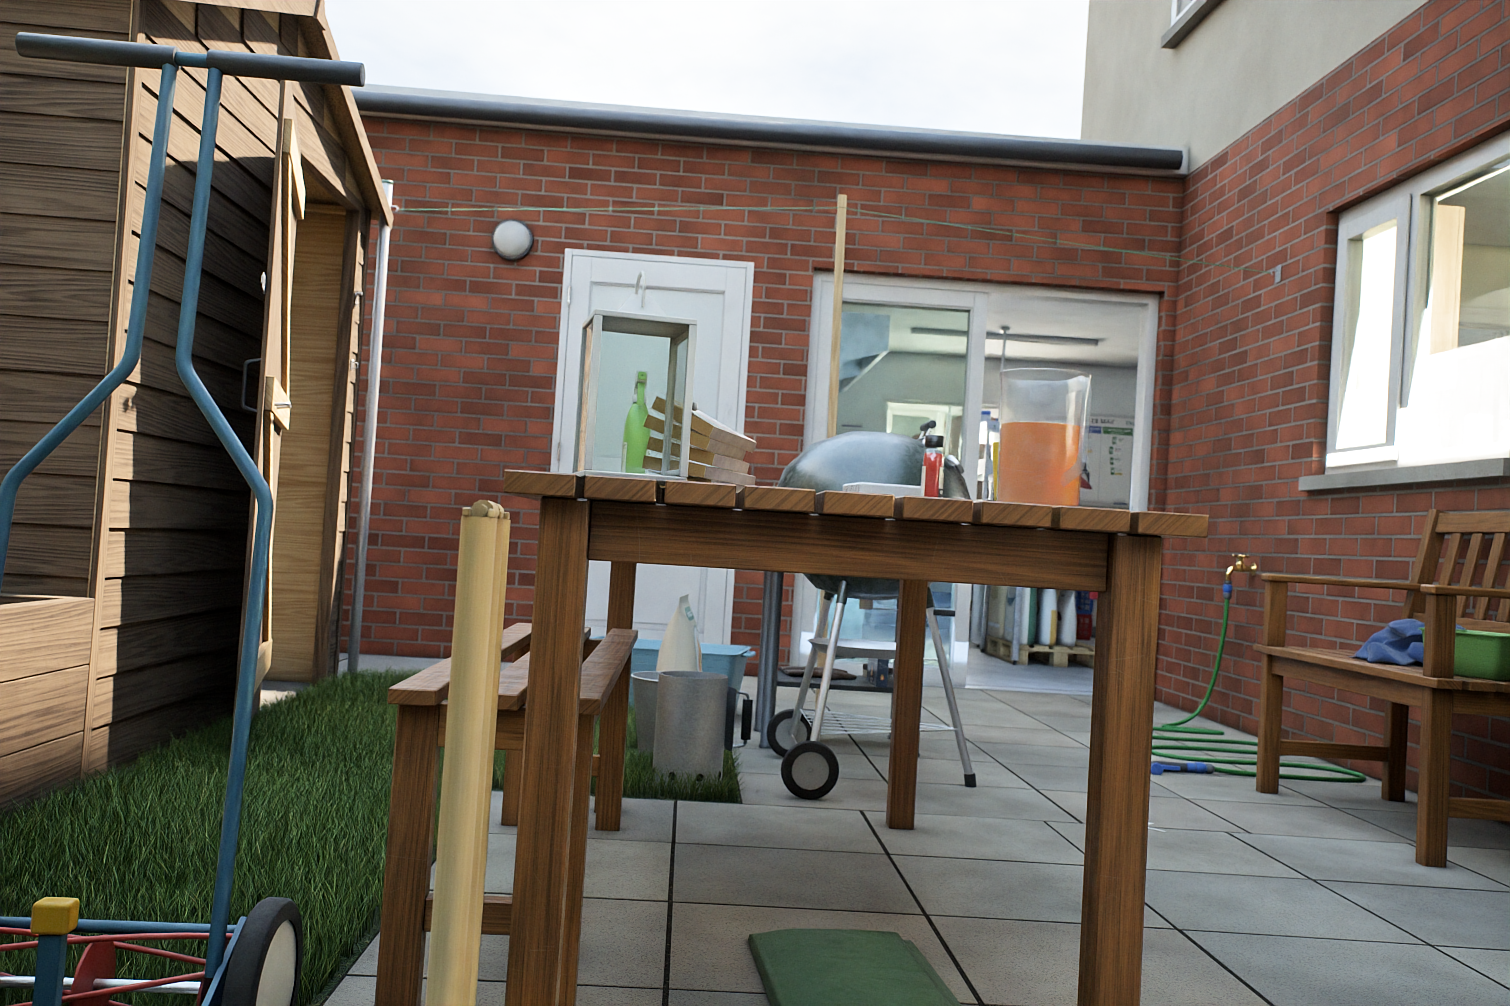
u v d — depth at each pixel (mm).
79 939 1544
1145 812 1616
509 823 2941
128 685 3291
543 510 1593
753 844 2906
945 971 2117
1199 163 6450
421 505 6427
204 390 1610
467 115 6348
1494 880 3068
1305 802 3922
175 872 2309
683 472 1641
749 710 3604
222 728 3808
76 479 3072
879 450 3609
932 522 1635
